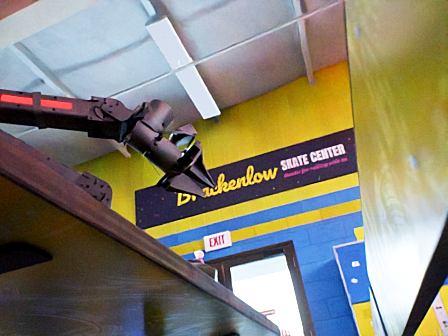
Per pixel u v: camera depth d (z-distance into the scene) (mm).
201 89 5309
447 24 213
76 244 562
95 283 711
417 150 342
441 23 220
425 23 243
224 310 1031
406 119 348
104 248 588
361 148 684
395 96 363
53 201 455
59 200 465
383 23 334
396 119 383
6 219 475
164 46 4638
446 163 279
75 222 506
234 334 1303
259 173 5440
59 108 811
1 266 569
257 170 5469
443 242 368
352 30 472
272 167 5421
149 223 5612
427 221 380
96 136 860
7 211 460
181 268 755
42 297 734
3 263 561
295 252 4847
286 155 5437
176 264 737
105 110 823
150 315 962
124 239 580
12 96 797
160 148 839
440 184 306
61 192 472
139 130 831
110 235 551
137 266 671
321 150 5316
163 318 1007
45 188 449
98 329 1004
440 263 430
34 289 692
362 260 4146
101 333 1046
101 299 797
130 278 717
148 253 641
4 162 401
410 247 506
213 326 1181
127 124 869
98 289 742
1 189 421
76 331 989
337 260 4217
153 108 868
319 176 5164
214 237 5191
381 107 434
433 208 346
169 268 704
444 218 318
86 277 679
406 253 548
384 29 336
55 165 746
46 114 802
